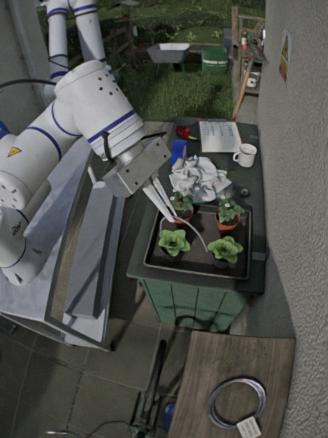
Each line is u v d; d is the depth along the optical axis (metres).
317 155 0.452
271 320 0.634
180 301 1.076
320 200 0.430
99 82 0.355
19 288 0.832
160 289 0.994
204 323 1.356
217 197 1.039
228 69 4.015
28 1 1.601
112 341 1.564
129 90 3.680
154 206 1.039
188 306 1.119
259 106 1.262
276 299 0.635
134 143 0.422
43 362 1.464
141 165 0.435
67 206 1.051
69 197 1.081
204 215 0.986
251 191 1.044
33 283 0.843
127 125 0.391
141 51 4.258
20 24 1.589
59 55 0.878
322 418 0.204
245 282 0.812
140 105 3.320
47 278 0.853
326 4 0.260
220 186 1.070
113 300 1.747
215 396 0.371
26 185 0.370
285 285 0.582
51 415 1.208
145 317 1.657
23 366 1.433
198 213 0.994
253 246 0.890
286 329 0.495
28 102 2.287
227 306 1.019
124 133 0.392
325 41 0.325
